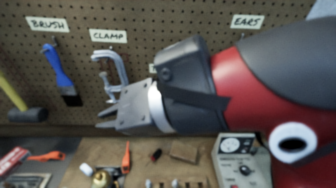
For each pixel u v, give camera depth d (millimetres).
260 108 109
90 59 445
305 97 92
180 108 135
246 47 117
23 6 351
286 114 104
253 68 106
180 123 141
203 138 770
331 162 120
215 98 118
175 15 372
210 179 616
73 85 449
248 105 111
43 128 692
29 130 699
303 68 92
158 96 154
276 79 98
